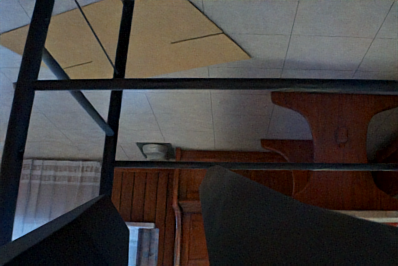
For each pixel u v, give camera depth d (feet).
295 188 10.666
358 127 8.155
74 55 7.286
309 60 7.250
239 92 8.555
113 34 6.643
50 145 12.225
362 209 7.678
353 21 6.102
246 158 12.065
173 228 13.019
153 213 13.180
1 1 5.851
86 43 6.910
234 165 3.746
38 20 2.447
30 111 2.316
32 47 2.391
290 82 2.235
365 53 6.933
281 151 10.967
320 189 7.820
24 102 2.294
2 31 6.607
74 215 0.252
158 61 7.432
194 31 6.498
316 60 7.238
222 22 6.295
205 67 7.631
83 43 6.911
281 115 9.593
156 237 12.289
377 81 2.207
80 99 3.135
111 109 3.966
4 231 2.086
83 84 2.314
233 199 0.193
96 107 9.495
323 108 8.297
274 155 12.062
